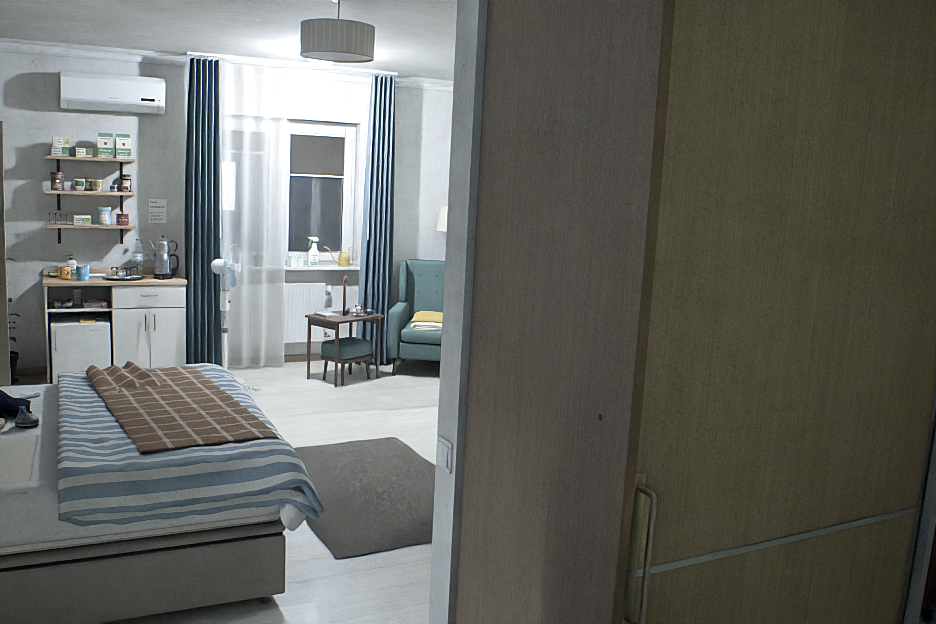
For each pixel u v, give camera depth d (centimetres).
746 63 155.0
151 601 318.8
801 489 182.3
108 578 309.9
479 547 205.7
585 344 162.1
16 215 664.9
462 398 209.5
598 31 155.2
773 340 170.3
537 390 178.8
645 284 145.1
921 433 199.5
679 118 150.0
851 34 166.4
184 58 698.3
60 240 682.5
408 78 786.6
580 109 161.4
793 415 176.9
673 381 159.7
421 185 821.4
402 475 502.2
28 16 531.8
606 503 157.0
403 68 727.6
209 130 693.3
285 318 771.9
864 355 184.5
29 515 293.3
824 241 172.4
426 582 372.3
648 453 159.9
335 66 730.1
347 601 351.6
